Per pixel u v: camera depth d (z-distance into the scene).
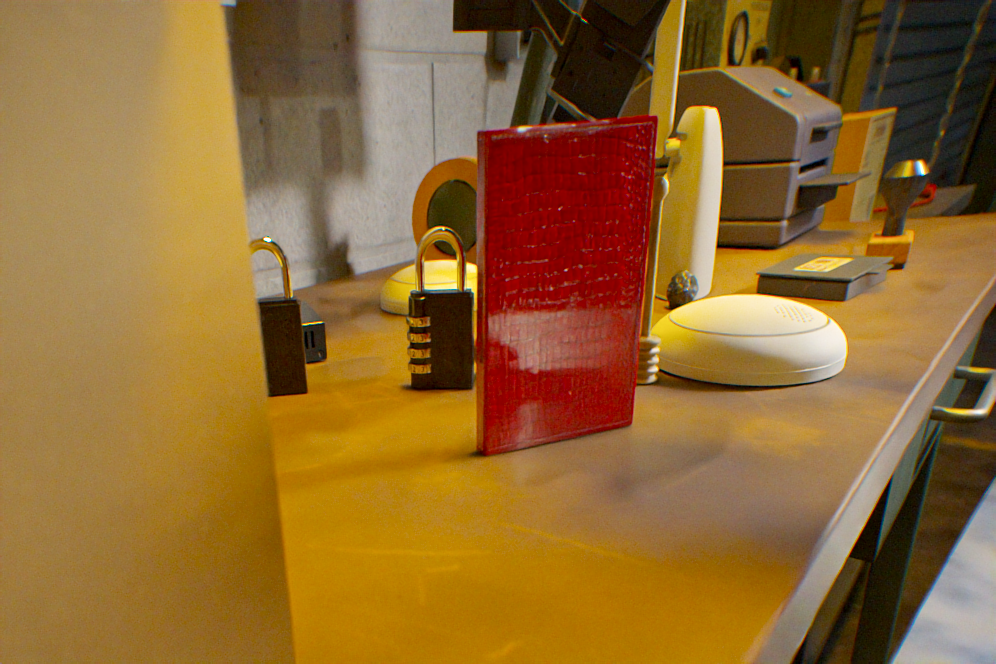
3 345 0.151
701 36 1.332
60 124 0.152
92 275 0.163
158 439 0.184
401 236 1.063
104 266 0.165
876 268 0.672
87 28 0.153
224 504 0.205
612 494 0.351
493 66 1.150
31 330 0.155
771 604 0.265
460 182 0.883
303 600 0.285
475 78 1.121
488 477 0.377
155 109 0.168
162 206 0.174
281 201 0.886
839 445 0.384
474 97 1.128
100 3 0.155
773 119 0.866
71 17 0.151
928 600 0.379
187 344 0.186
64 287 0.159
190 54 0.173
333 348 0.637
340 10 0.901
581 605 0.271
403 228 1.063
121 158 0.164
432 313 0.497
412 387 0.524
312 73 0.886
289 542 0.328
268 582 0.225
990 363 3.520
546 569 0.295
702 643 0.248
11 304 0.151
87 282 0.162
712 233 0.690
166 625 0.196
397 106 1.006
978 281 0.671
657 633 0.254
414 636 0.260
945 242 0.849
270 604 0.227
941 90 3.807
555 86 0.441
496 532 0.325
